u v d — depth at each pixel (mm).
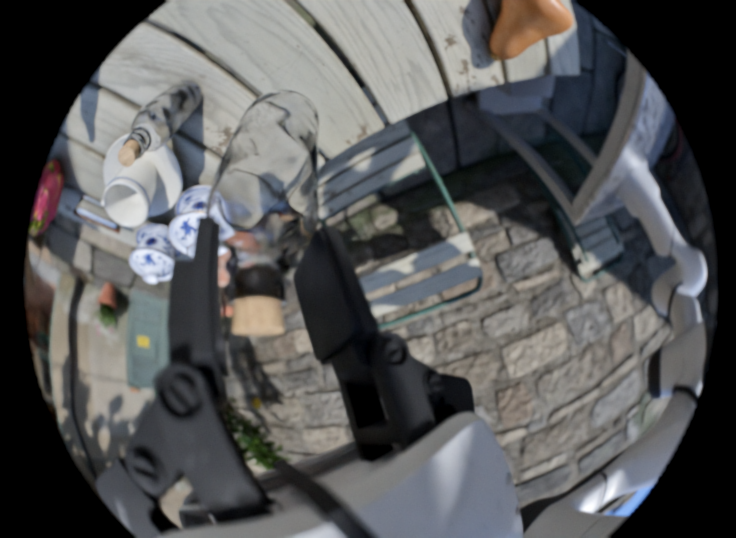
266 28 64
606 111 485
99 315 763
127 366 898
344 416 1019
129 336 990
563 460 485
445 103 723
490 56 106
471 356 872
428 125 836
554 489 429
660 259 404
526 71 111
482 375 824
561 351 689
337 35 88
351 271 64
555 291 773
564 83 461
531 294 829
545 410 646
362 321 55
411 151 498
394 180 606
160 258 180
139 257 159
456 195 1120
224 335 1633
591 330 634
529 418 669
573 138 478
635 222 555
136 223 124
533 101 544
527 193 930
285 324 1340
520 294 854
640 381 373
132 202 121
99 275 788
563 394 623
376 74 131
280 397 1223
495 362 822
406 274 642
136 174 94
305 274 77
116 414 650
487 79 134
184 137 122
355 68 123
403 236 1173
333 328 62
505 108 609
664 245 146
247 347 1468
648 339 406
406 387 53
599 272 659
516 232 915
